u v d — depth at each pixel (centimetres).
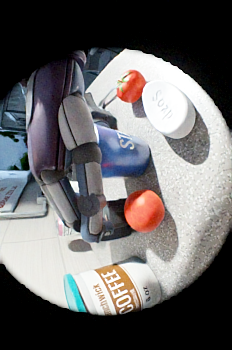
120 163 16.0
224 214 9.8
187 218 13.3
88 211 6.5
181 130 11.5
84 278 14.8
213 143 10.8
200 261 11.3
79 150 6.5
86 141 6.4
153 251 17.5
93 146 6.6
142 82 17.3
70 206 7.3
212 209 10.9
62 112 6.1
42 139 6.1
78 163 6.6
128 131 23.6
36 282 24.8
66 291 16.7
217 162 10.6
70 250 38.4
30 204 66.4
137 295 13.6
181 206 14.1
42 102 6.0
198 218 12.2
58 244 40.2
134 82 16.9
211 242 10.6
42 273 28.0
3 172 129.4
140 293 14.0
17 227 44.4
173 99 12.2
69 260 34.3
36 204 67.7
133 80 16.8
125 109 24.4
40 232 44.6
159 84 13.3
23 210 58.4
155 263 17.0
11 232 40.7
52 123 6.1
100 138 13.9
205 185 11.7
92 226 6.5
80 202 6.6
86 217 6.6
